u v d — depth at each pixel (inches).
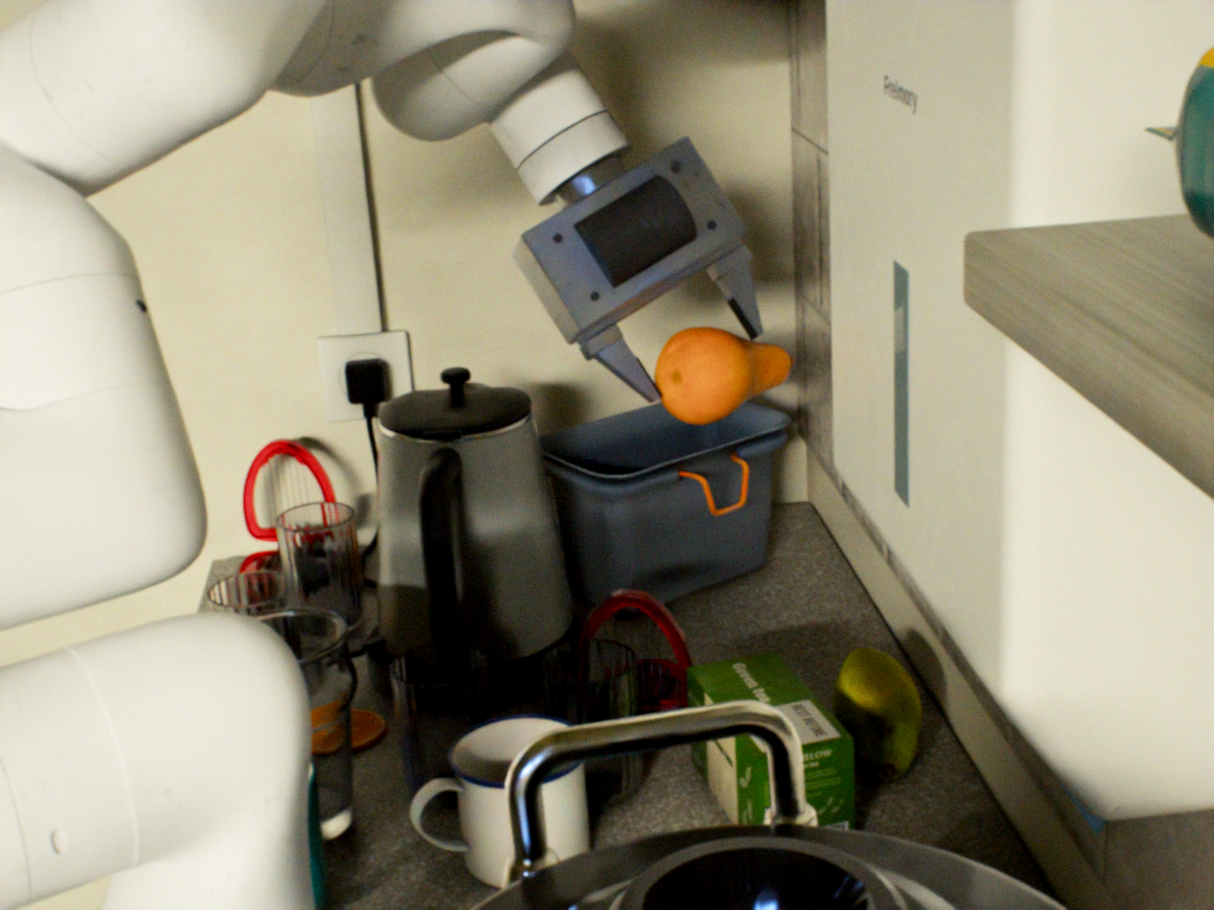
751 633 53.91
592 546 55.31
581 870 18.82
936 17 24.75
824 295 57.73
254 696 26.79
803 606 55.60
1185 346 11.56
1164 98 21.67
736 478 56.28
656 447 58.86
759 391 46.00
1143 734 24.87
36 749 25.07
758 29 59.48
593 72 59.32
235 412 61.95
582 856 19.13
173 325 60.61
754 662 45.56
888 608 54.09
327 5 35.62
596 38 58.94
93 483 26.34
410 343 61.84
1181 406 10.98
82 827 25.33
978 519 25.02
